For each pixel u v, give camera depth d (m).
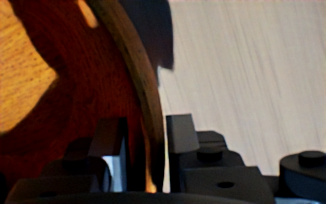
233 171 0.109
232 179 0.106
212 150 0.133
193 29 0.193
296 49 0.187
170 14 0.193
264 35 0.188
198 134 0.169
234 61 0.192
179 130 0.158
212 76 0.196
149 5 0.194
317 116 0.191
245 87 0.194
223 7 0.189
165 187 0.210
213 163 0.130
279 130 0.195
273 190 0.129
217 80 0.195
